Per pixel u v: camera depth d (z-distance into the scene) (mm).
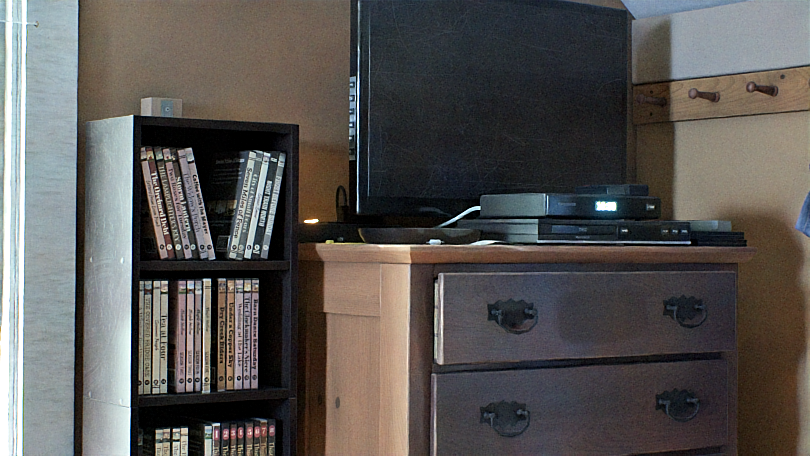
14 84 2592
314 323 2710
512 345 2533
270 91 2873
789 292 3038
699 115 3221
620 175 3163
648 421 2732
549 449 2601
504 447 2546
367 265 2556
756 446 3105
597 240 2649
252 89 2851
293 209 2619
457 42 2876
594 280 2636
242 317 2580
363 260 2555
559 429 2614
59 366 2616
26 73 2584
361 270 2571
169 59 2754
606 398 2675
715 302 2804
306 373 2717
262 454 2608
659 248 2731
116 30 2696
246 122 2569
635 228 2699
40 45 2598
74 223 2632
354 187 2735
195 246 2537
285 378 2626
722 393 2839
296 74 2905
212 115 2804
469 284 2482
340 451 2634
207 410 2737
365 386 2571
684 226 2768
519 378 2564
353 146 2737
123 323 2471
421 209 2820
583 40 3093
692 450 2817
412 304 2459
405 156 2794
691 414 2793
